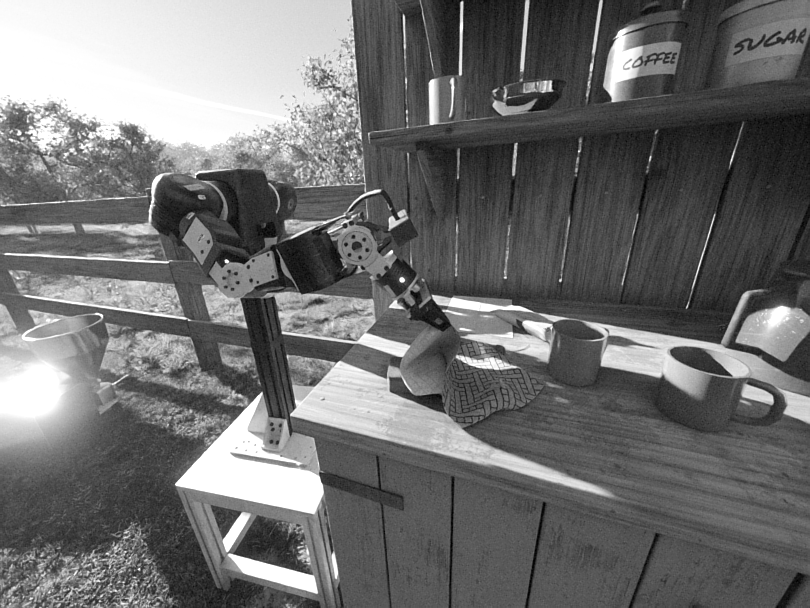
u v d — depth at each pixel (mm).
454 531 468
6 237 11847
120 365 2308
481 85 776
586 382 504
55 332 1748
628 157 722
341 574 632
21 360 2490
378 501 502
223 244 519
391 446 426
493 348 637
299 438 920
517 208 841
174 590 969
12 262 2572
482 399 469
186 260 1919
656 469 361
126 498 1286
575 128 593
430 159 695
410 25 785
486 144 783
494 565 463
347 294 1479
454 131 575
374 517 526
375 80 858
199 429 1644
